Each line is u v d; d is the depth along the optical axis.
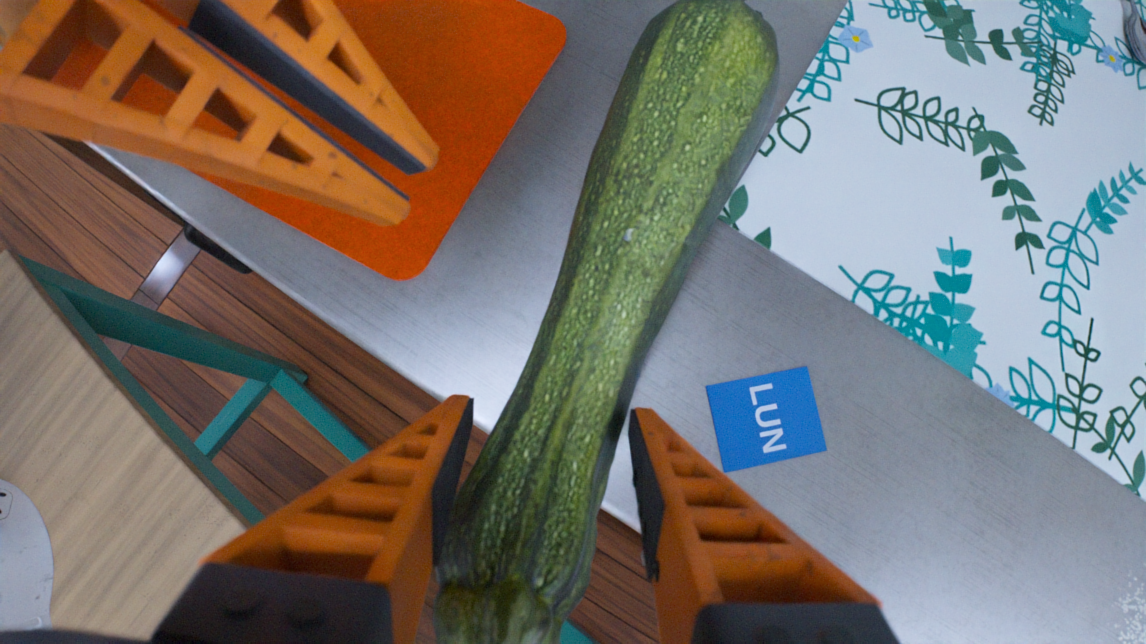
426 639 1.069
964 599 0.266
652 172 0.136
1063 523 0.274
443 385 0.284
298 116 0.089
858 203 0.309
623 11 0.335
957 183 0.314
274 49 0.085
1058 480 0.280
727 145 0.140
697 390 0.286
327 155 0.093
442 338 0.289
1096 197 0.316
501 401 0.283
